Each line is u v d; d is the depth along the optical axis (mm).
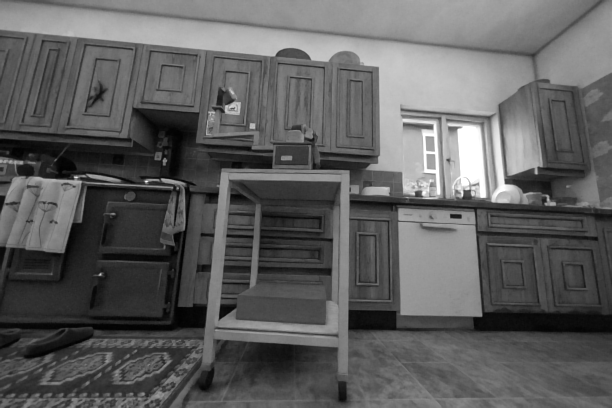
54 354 991
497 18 2235
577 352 1233
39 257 1285
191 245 1401
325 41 2441
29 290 1274
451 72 2509
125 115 1788
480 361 1087
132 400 723
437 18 2257
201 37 2331
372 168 2261
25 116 1726
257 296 922
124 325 1311
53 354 991
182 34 2319
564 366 1069
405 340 1309
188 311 1398
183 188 1384
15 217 1240
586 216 1650
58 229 1237
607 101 1980
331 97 1967
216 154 2067
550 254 1574
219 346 1129
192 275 1375
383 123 2347
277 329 826
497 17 2225
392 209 1585
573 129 2105
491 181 2455
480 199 2446
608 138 1962
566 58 2302
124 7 2265
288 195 1291
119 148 2014
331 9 2209
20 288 1272
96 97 1778
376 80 2016
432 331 1475
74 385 786
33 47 1812
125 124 1777
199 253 1398
